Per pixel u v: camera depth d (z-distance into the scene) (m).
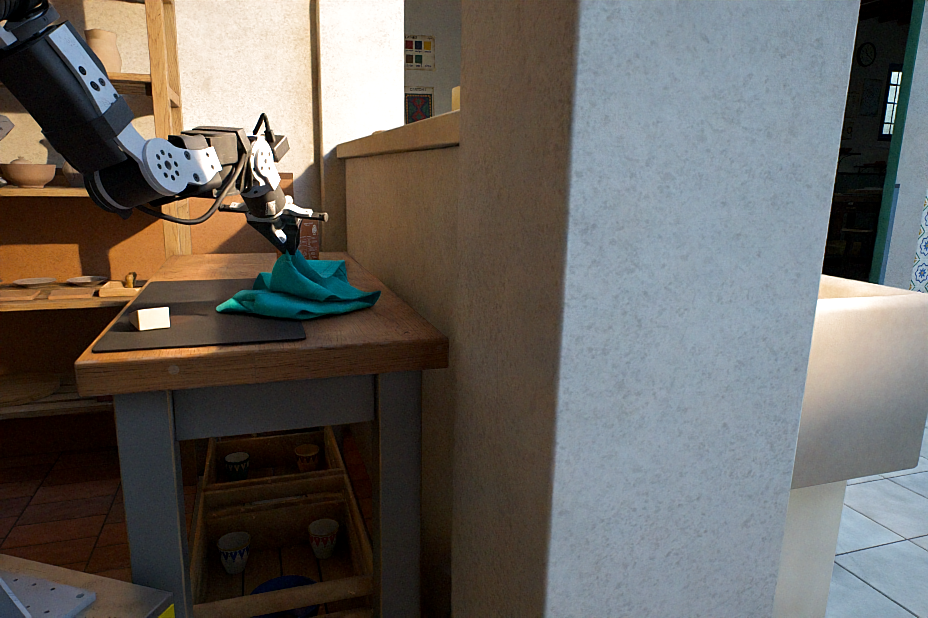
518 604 0.679
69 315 2.174
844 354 1.092
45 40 0.560
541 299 0.588
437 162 1.168
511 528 0.688
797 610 1.361
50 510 1.870
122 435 0.793
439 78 5.804
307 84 2.259
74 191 1.760
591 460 0.599
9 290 1.968
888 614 1.492
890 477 2.193
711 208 0.582
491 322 0.716
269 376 0.806
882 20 7.189
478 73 0.717
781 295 0.631
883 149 7.620
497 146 0.673
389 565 0.953
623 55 0.523
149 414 0.798
